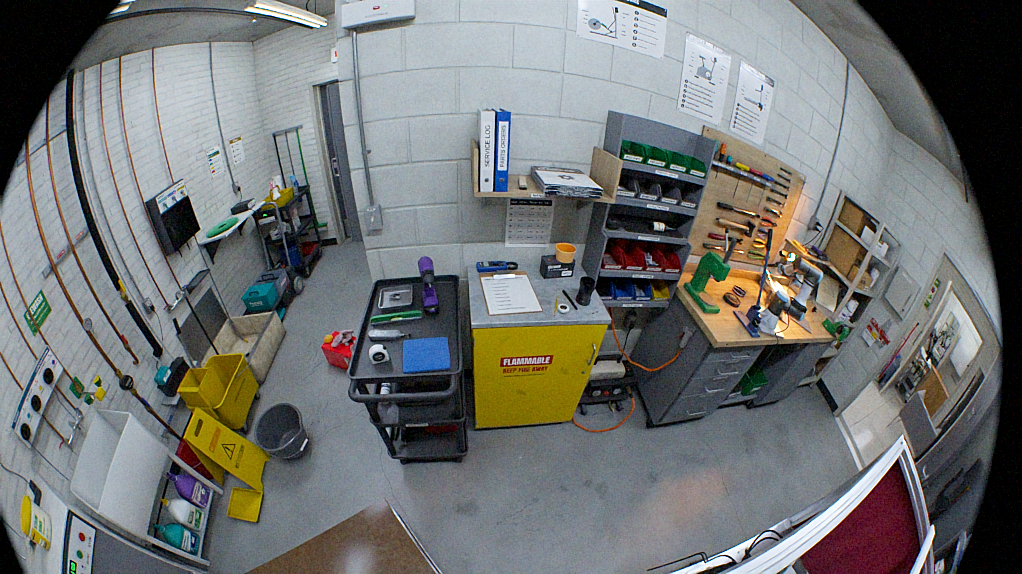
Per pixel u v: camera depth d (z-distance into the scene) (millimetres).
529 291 1386
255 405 1968
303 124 2442
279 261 3061
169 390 1414
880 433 1619
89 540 278
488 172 980
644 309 1861
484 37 767
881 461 284
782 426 1873
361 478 1679
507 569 1370
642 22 661
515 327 1277
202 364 1894
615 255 1440
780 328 1319
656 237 1309
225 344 2225
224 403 1530
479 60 843
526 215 1374
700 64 759
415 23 692
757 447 1772
